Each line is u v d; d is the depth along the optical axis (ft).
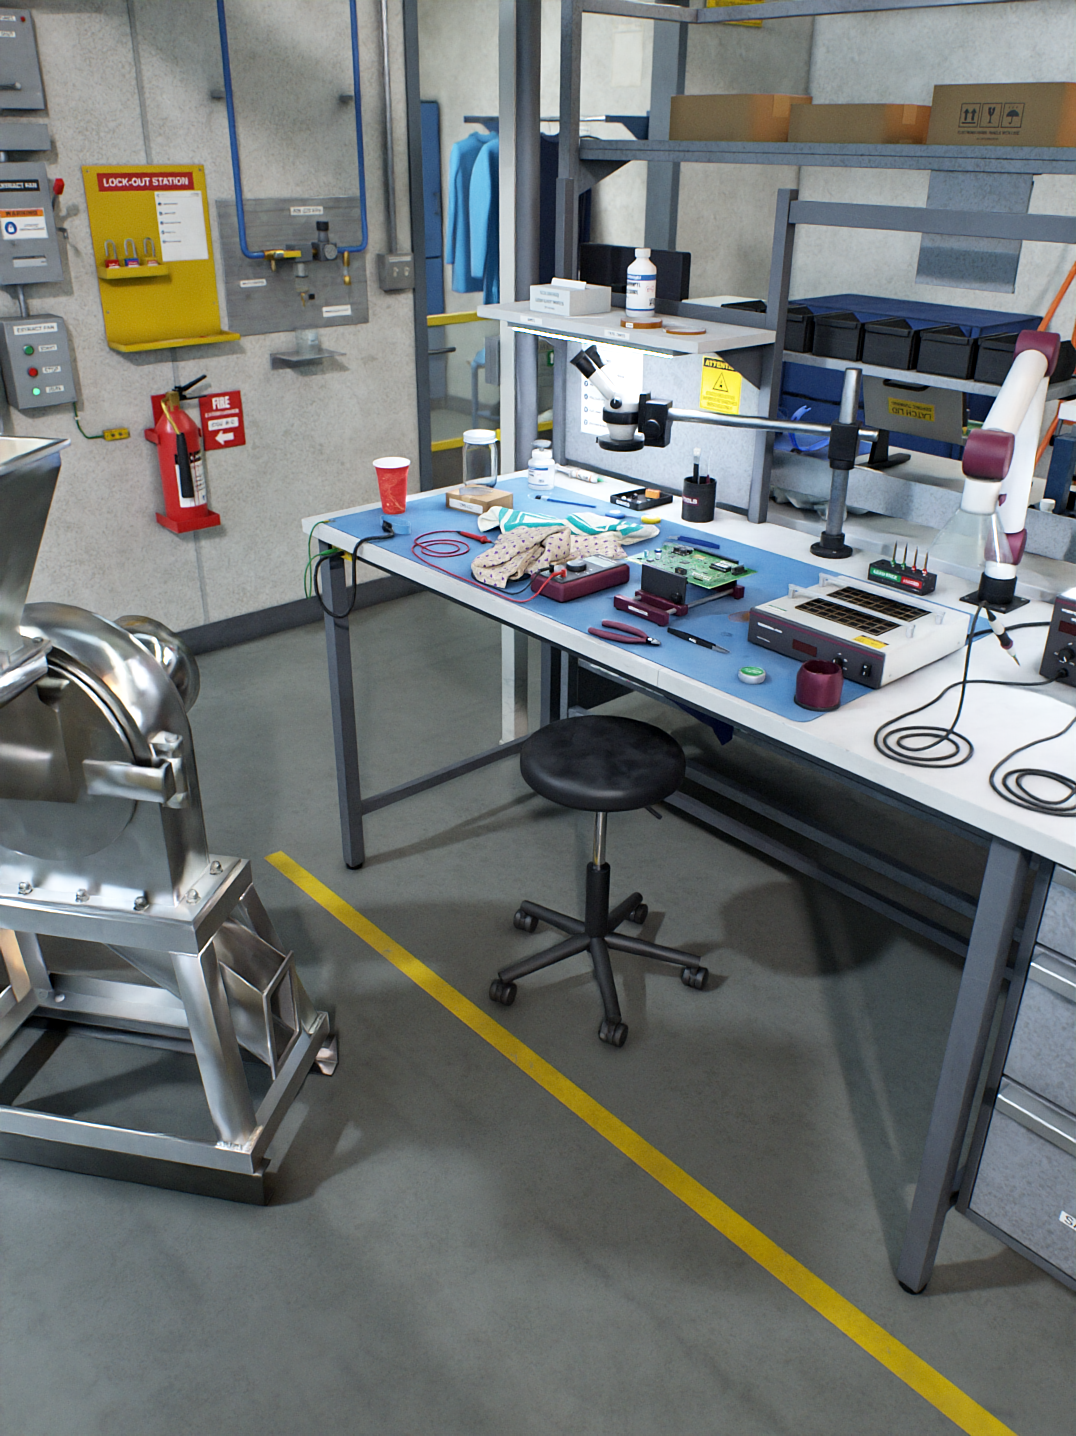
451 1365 5.703
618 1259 6.257
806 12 8.608
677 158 8.311
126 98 10.912
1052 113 6.477
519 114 8.469
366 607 14.841
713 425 8.335
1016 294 15.660
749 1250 6.313
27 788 5.513
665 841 9.987
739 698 5.674
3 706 5.118
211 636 13.478
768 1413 5.502
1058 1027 5.076
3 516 4.693
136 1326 5.868
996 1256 6.293
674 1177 6.754
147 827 5.967
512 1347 5.792
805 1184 6.720
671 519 8.319
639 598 6.737
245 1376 5.638
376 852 9.786
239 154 11.806
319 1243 6.326
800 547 7.782
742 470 8.260
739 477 8.299
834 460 7.374
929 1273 6.064
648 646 6.224
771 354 7.725
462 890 9.307
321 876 9.460
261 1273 6.153
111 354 11.639
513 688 11.084
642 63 19.074
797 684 5.577
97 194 11.016
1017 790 4.898
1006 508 6.539
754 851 9.862
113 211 11.165
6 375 10.917
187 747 6.129
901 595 6.382
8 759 5.348
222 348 12.397
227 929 6.540
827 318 7.959
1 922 6.291
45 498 4.964
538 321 8.171
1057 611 5.756
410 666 13.212
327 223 12.378
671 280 8.822
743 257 17.344
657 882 9.437
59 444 4.856
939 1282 6.146
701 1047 7.728
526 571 7.170
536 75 8.352
